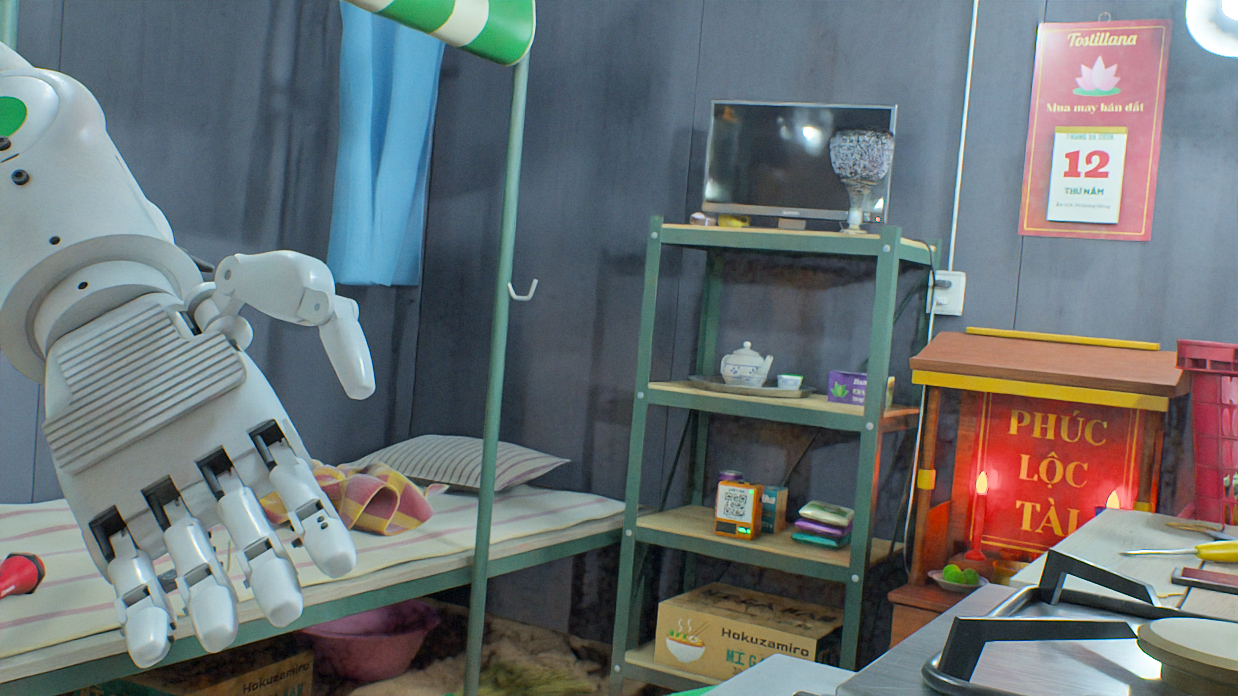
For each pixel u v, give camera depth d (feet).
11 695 5.264
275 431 1.415
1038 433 8.890
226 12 9.580
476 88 11.629
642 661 9.367
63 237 1.471
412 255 11.425
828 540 8.897
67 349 1.465
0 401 8.254
